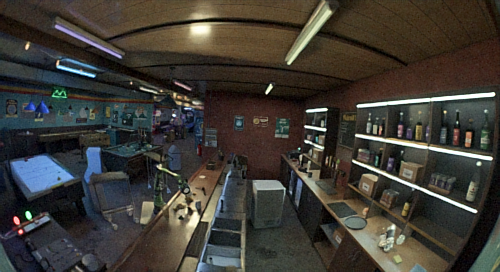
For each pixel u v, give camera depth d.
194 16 1.094
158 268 0.546
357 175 2.115
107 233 1.284
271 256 1.922
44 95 1.957
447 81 0.711
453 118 0.654
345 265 1.104
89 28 0.742
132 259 0.510
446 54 0.660
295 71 2.538
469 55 0.391
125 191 2.871
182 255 0.756
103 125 6.352
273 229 2.723
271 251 2.051
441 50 0.686
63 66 1.179
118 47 1.395
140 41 1.393
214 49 1.864
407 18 0.619
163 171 1.445
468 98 0.423
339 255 1.301
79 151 3.831
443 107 0.784
